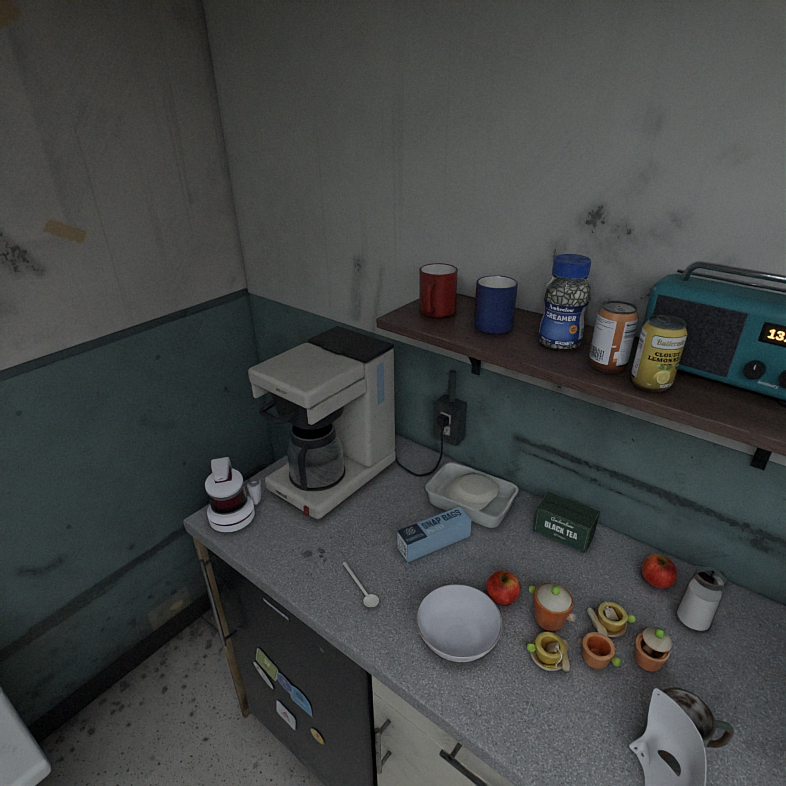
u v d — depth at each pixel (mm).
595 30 905
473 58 1049
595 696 943
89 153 1335
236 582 1359
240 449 2042
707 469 1091
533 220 1107
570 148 1005
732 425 794
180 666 1972
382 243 1382
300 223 1542
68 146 1295
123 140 1387
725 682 962
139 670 1961
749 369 820
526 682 967
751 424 795
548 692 950
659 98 888
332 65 1258
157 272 1568
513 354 1004
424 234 1290
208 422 1883
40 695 1697
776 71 786
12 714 1098
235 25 1393
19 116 1203
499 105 1055
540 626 1064
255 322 1887
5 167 1212
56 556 1595
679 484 1142
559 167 1032
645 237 987
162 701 1862
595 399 1184
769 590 1113
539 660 995
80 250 1388
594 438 1226
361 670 1112
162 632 2018
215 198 1640
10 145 1206
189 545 1991
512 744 877
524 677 975
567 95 972
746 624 1063
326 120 1334
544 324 1013
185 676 1939
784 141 812
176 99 1459
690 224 934
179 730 1778
